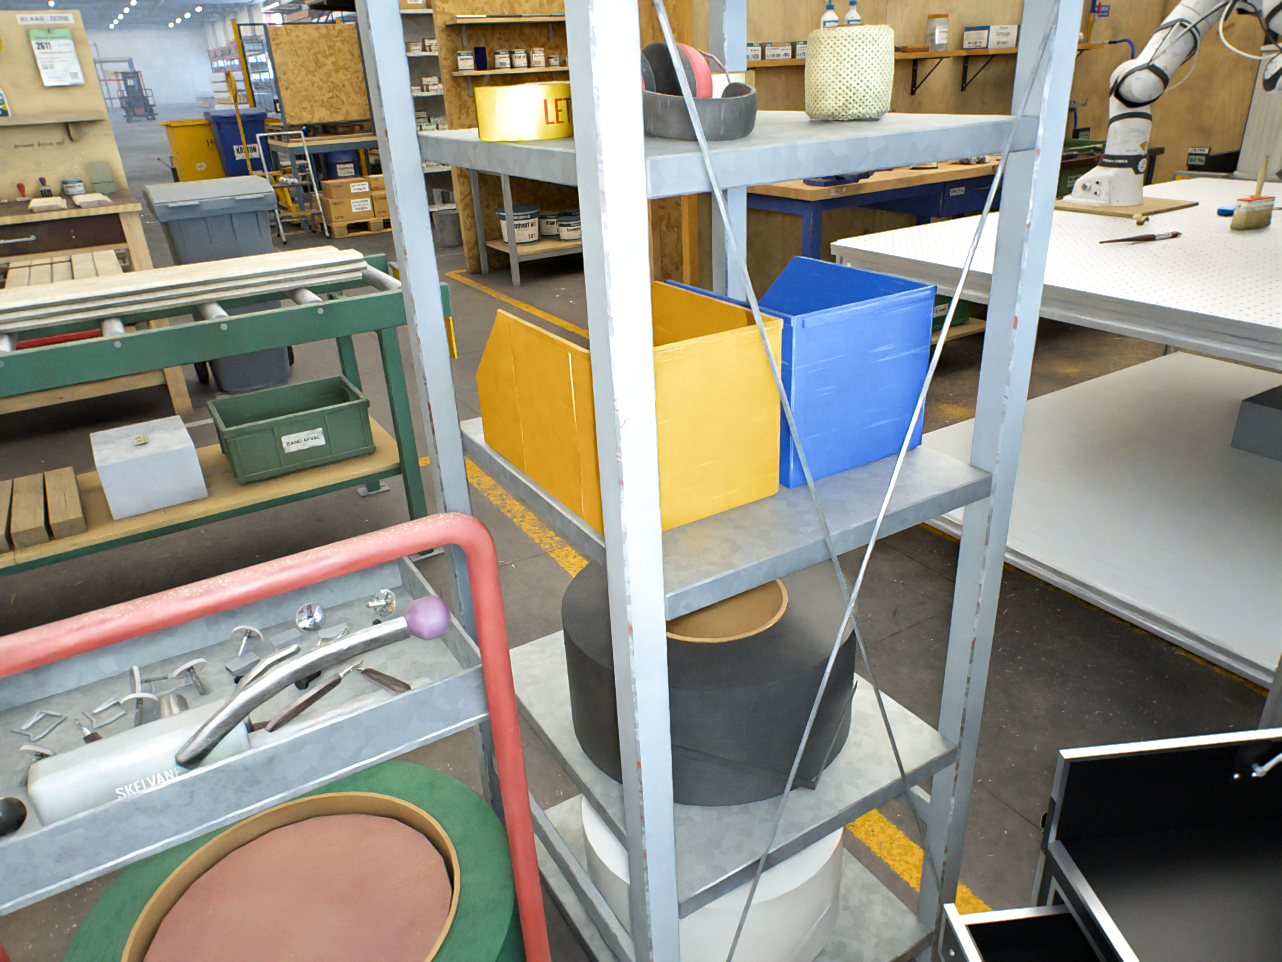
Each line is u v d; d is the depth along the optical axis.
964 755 1.213
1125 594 1.912
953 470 1.041
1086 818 0.995
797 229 3.866
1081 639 2.164
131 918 1.178
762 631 1.140
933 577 2.450
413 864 1.268
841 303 1.157
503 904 1.171
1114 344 4.262
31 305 2.121
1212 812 1.009
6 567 2.167
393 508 2.998
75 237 3.510
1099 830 1.005
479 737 1.438
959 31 3.962
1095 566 2.019
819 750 1.142
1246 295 1.707
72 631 0.578
